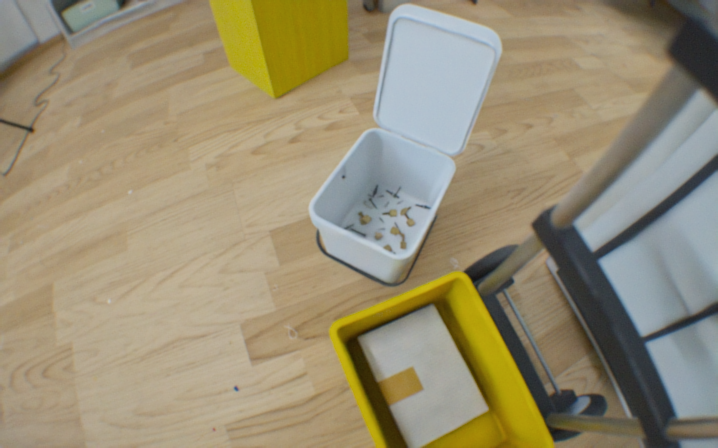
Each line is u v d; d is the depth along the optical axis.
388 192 0.781
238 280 0.675
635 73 1.182
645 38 1.455
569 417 0.370
